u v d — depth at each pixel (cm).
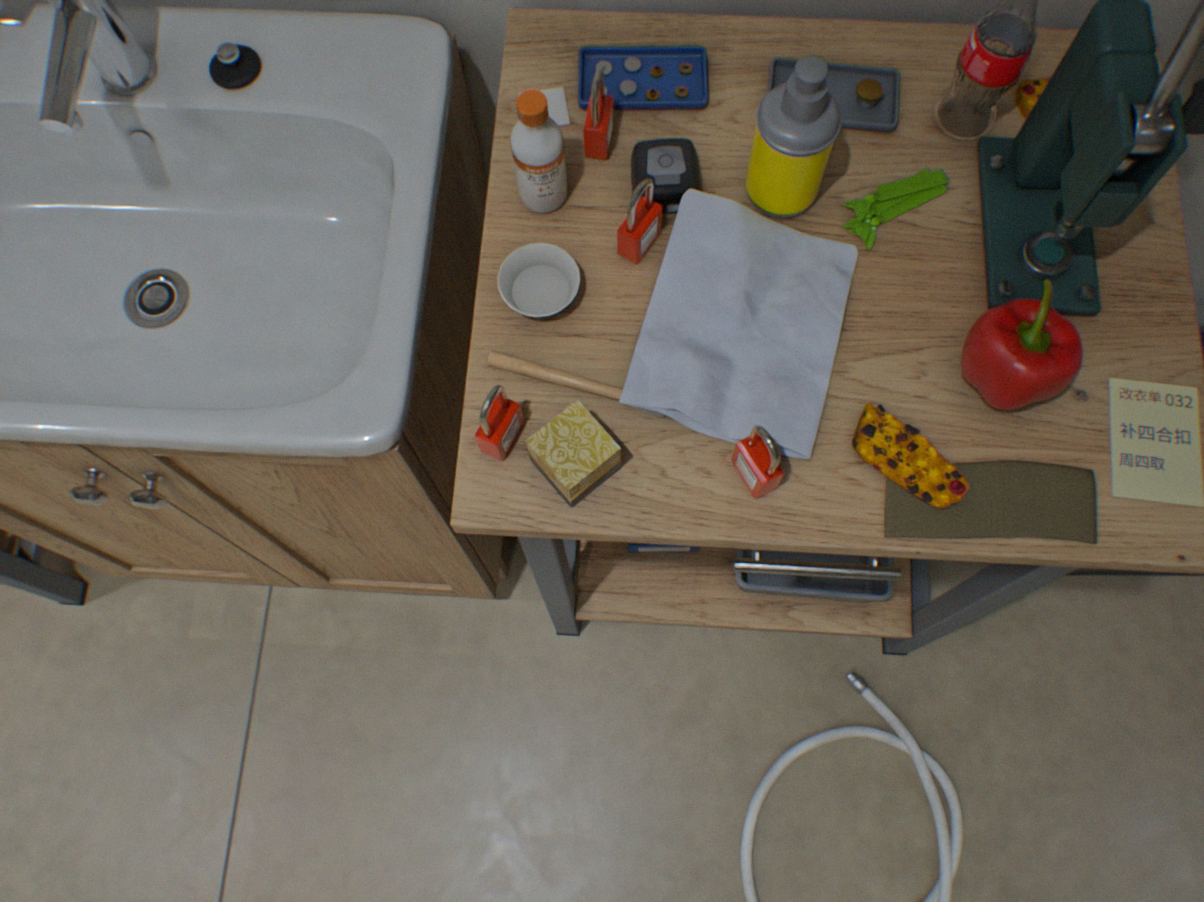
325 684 160.8
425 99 95.2
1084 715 156.8
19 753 158.3
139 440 85.4
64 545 136.0
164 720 159.5
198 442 85.1
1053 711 157.1
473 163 115.3
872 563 88.1
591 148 89.9
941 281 86.9
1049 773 154.2
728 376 84.2
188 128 98.5
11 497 115.7
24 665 162.7
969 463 81.5
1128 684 158.2
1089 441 82.1
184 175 104.8
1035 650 160.1
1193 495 80.4
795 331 84.9
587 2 98.8
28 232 107.1
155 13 99.1
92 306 104.5
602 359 85.3
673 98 93.1
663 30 95.9
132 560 147.5
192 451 91.5
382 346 87.2
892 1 96.1
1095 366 84.2
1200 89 95.2
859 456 82.1
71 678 161.9
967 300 86.3
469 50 106.3
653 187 87.2
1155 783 153.4
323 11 102.1
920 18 97.9
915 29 95.3
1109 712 156.9
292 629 163.7
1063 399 83.3
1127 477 81.0
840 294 85.7
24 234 107.0
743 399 83.2
